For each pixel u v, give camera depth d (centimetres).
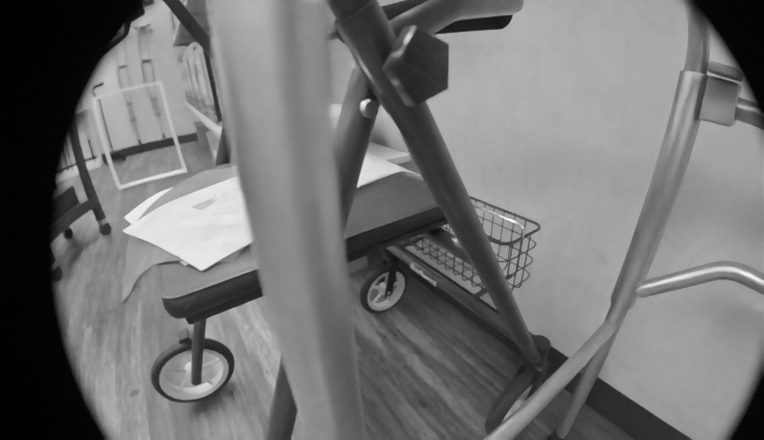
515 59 58.0
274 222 7.3
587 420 67.6
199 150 305.6
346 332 10.1
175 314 21.9
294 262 7.9
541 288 71.6
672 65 38.9
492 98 65.3
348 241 29.1
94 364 77.9
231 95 6.1
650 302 52.6
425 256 105.8
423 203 35.1
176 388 67.9
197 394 70.0
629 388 60.7
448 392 75.5
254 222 7.5
